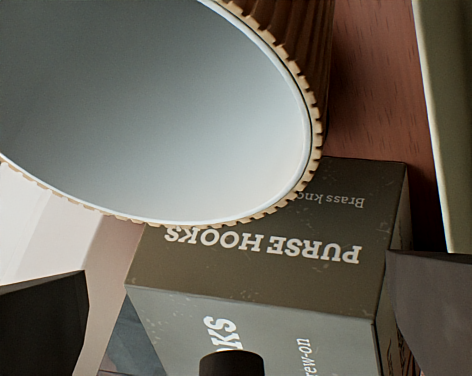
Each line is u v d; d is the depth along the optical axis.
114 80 0.305
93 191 0.288
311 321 0.373
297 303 0.372
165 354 0.437
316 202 0.399
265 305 0.376
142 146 0.296
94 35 0.307
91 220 0.493
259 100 0.286
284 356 0.402
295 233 0.392
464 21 0.328
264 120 0.279
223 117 0.292
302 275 0.379
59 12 0.300
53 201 0.510
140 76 0.307
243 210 0.266
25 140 0.286
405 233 0.414
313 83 0.223
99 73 0.304
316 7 0.235
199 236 0.404
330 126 0.398
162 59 0.310
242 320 0.390
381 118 0.384
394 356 0.414
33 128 0.288
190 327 0.409
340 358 0.388
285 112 0.270
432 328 0.203
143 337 3.138
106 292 0.498
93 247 0.484
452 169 0.355
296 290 0.375
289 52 0.213
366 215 0.388
